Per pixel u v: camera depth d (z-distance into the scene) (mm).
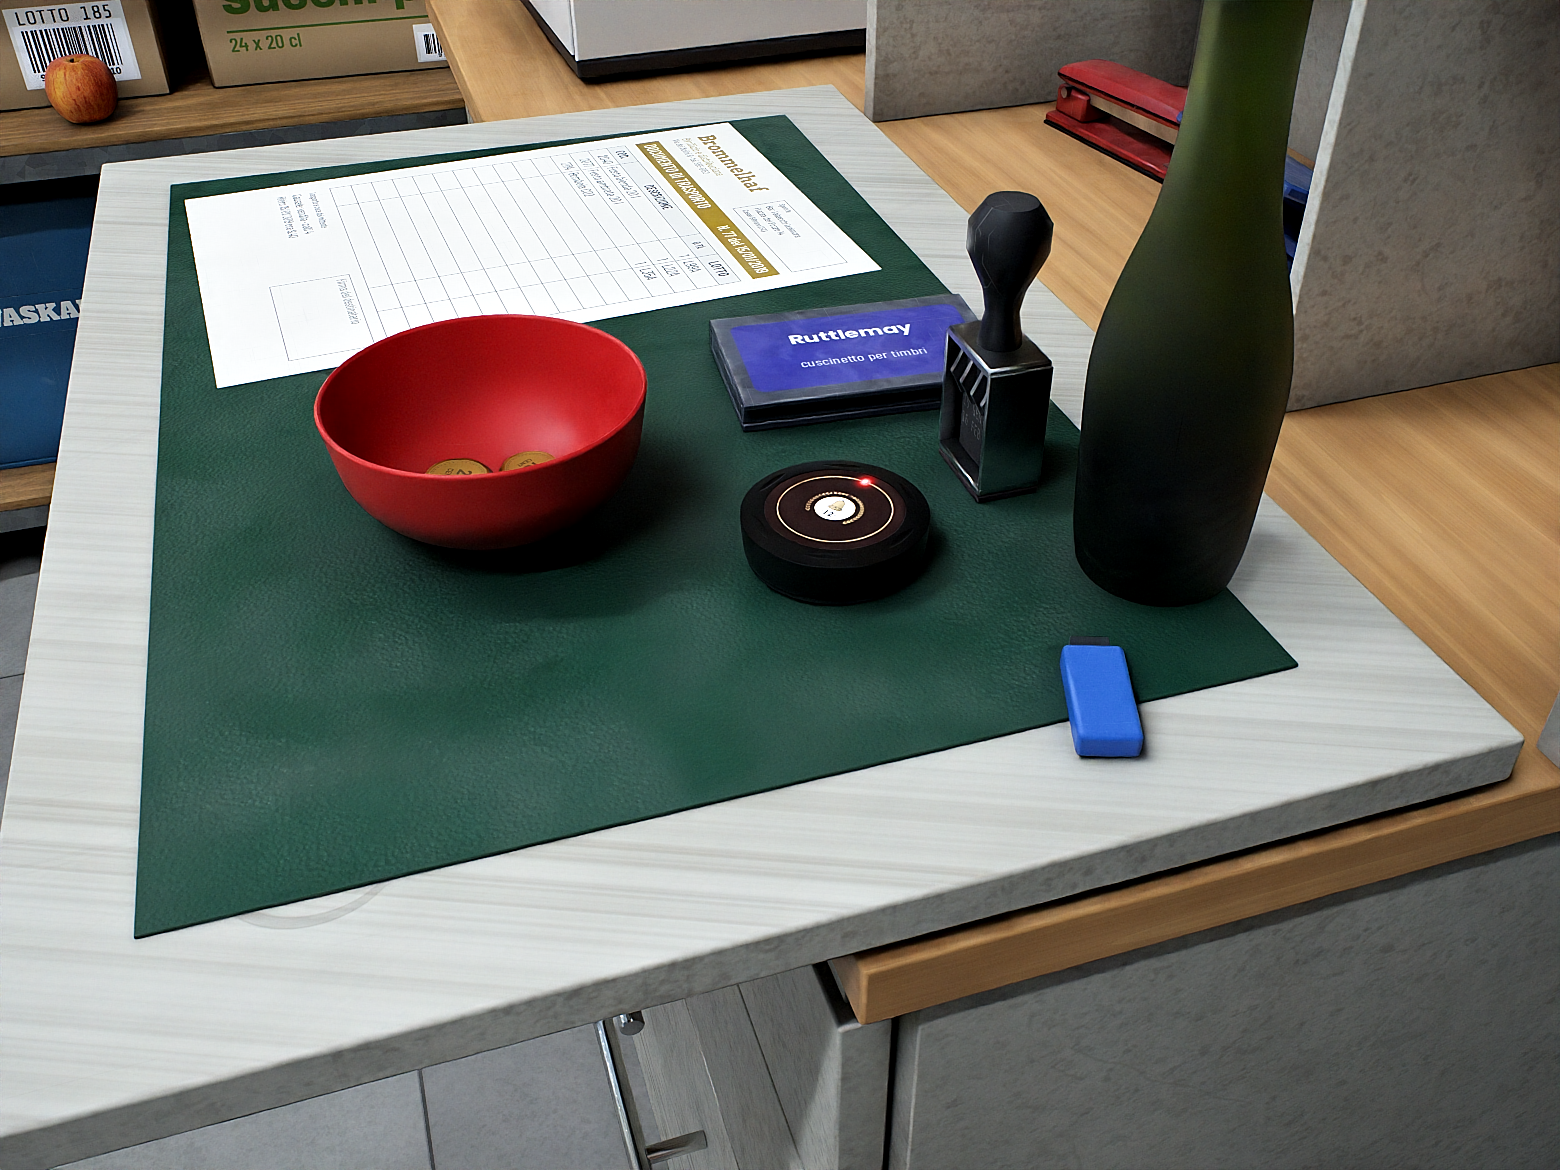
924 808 398
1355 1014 491
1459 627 497
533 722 424
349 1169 1162
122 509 517
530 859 384
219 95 1615
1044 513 510
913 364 569
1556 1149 621
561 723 424
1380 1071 523
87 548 498
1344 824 424
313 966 356
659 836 390
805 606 468
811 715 426
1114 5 900
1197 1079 483
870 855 385
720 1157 749
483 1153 1172
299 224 713
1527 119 561
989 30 884
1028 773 409
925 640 454
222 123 1546
